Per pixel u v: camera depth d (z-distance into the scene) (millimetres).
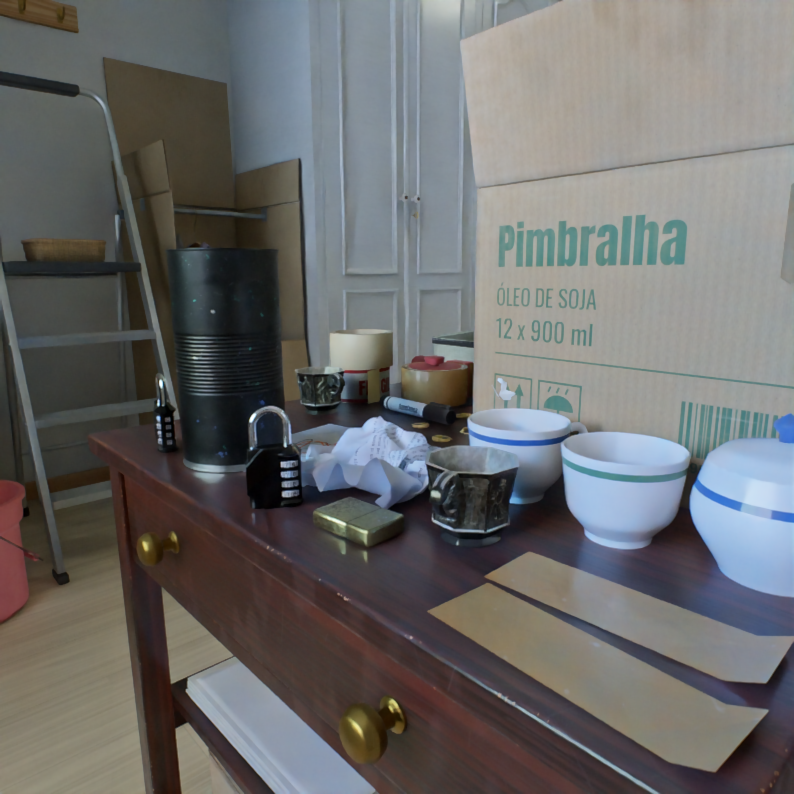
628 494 374
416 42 2497
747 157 400
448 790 329
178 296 533
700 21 394
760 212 399
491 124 537
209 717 722
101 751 1087
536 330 546
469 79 539
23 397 1710
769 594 340
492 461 432
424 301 2746
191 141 2519
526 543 407
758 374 414
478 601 334
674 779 216
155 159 2018
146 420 2468
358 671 379
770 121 383
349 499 453
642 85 433
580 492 393
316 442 654
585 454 442
